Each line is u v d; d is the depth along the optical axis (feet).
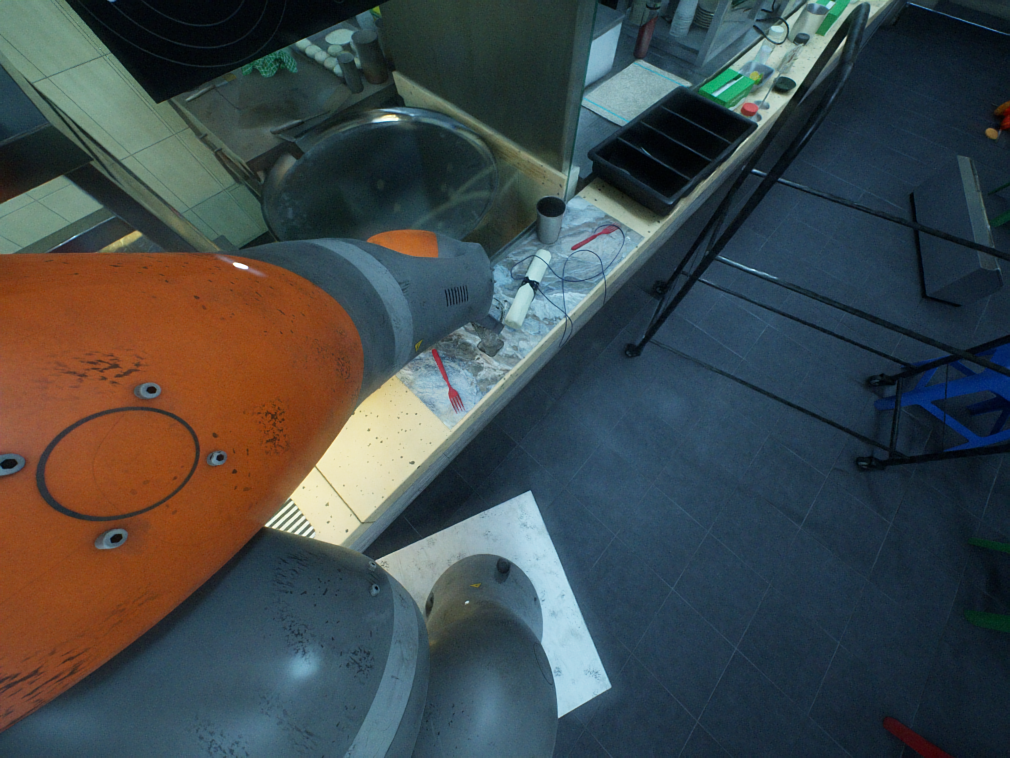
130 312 0.280
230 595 0.551
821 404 5.651
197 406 0.290
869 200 7.551
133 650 0.470
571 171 3.518
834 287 6.603
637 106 4.188
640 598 4.554
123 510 0.242
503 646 1.094
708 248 3.945
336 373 0.511
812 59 4.769
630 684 4.196
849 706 4.123
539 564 2.310
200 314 0.328
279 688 0.502
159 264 0.350
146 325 0.283
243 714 0.476
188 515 0.279
